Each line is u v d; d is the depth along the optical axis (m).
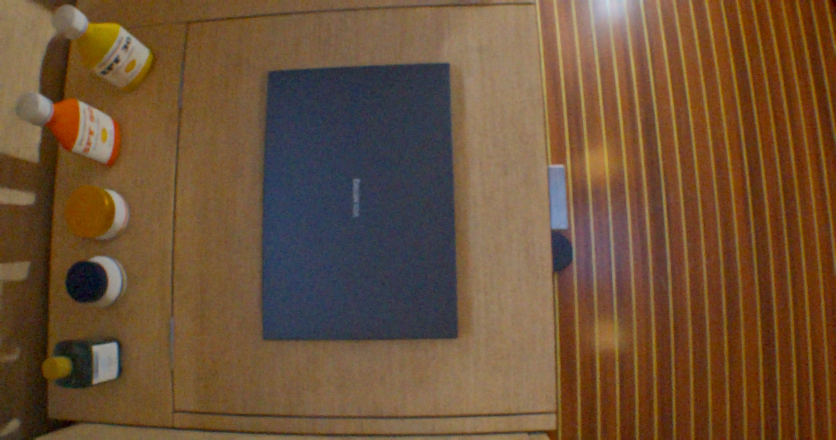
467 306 0.568
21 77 0.578
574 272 1.319
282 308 0.555
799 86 1.369
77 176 0.601
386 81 0.586
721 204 1.331
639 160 1.352
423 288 0.554
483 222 0.580
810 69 1.375
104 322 0.576
